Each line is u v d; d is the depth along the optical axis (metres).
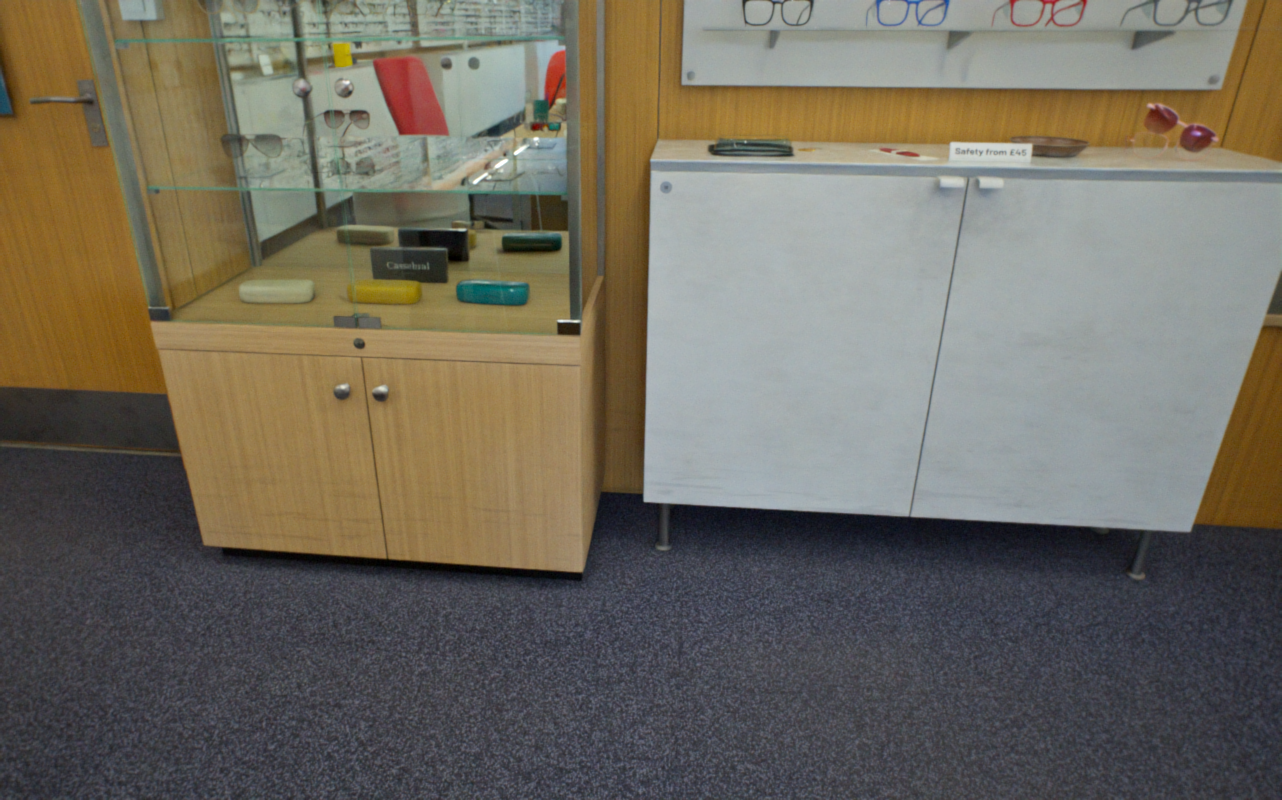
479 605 1.840
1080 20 1.664
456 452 1.759
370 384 1.716
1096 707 1.553
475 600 1.856
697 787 1.397
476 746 1.480
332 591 1.886
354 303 1.652
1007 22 1.680
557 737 1.498
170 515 2.178
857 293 1.672
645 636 1.745
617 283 2.036
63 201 2.199
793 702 1.572
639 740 1.491
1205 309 1.604
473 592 1.883
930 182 1.568
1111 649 1.696
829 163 1.576
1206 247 1.557
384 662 1.676
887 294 1.665
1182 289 1.593
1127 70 1.690
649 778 1.415
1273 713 1.539
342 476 1.818
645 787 1.398
